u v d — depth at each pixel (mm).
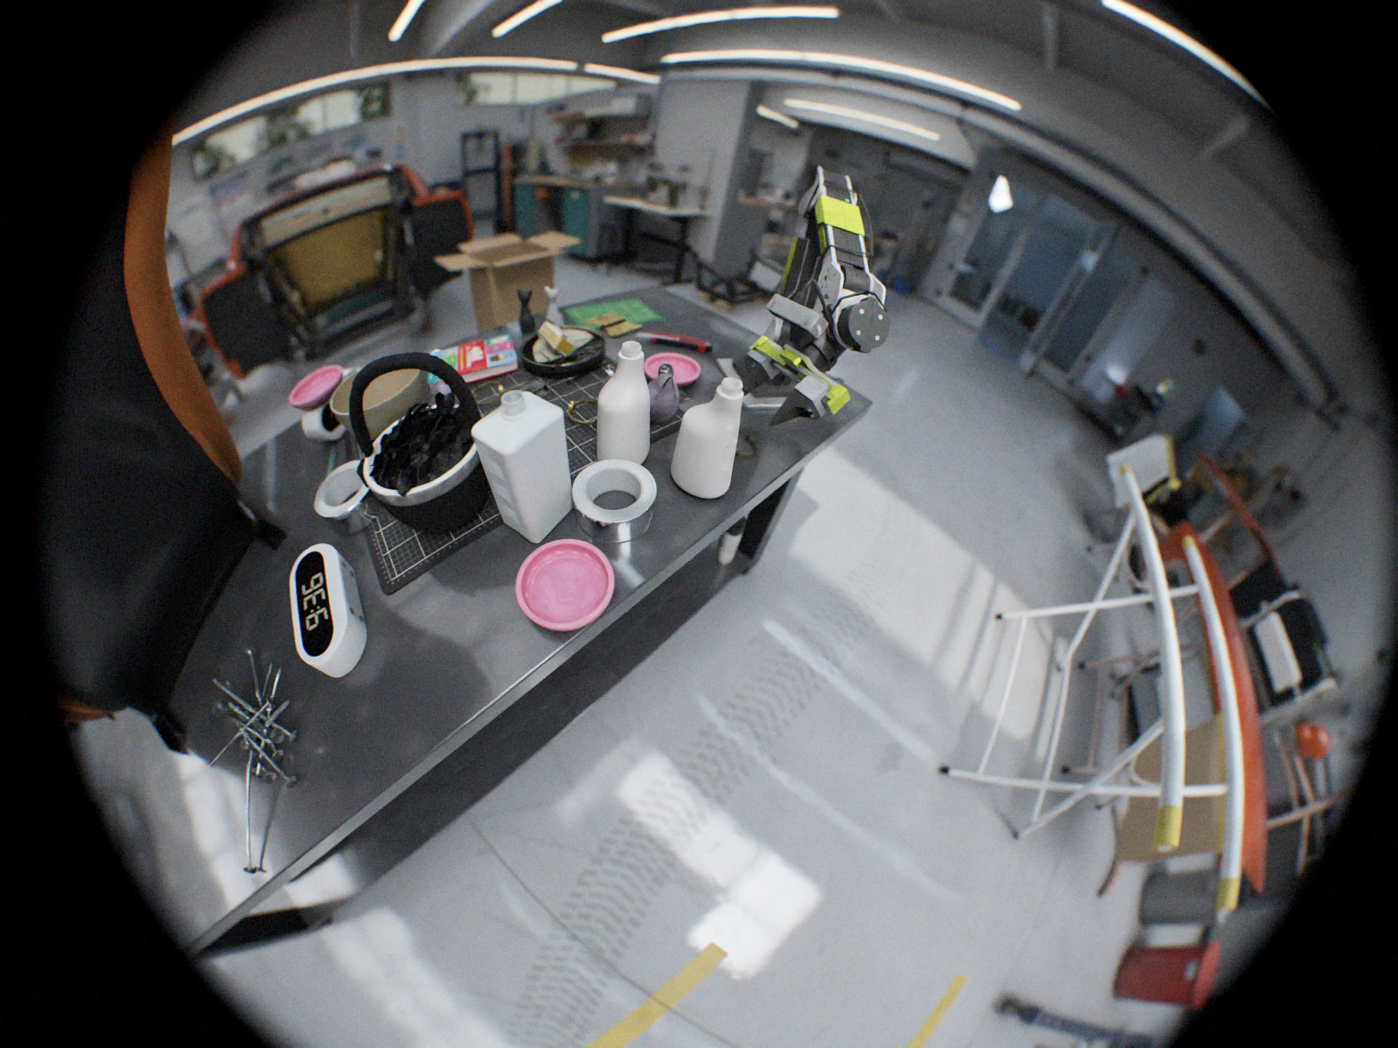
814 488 1802
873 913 742
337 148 2079
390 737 292
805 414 495
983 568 1711
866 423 2283
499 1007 397
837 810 956
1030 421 3252
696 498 592
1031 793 1008
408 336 2108
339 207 1172
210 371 953
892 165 6954
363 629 344
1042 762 1094
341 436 525
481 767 746
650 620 1107
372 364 288
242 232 683
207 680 207
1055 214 4091
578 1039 387
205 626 242
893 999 534
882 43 2330
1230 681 426
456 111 3029
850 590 1478
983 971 557
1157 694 1249
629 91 2350
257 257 722
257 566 334
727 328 1011
